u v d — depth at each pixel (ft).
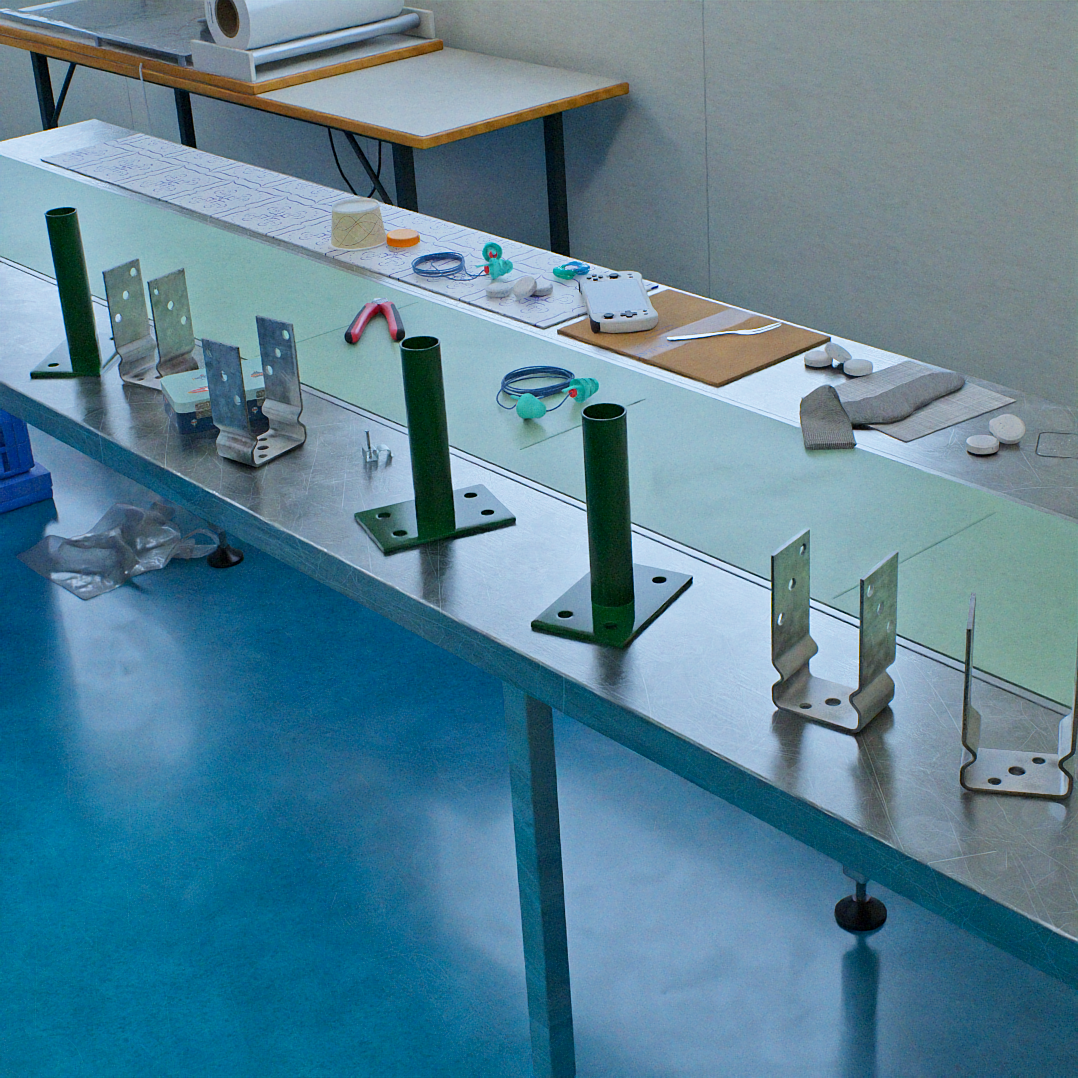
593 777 9.801
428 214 14.983
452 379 7.960
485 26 13.694
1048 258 10.679
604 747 10.047
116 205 10.635
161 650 11.274
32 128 19.724
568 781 9.782
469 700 10.555
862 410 7.339
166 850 9.446
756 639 5.883
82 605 11.848
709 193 12.546
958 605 5.983
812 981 8.275
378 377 8.032
